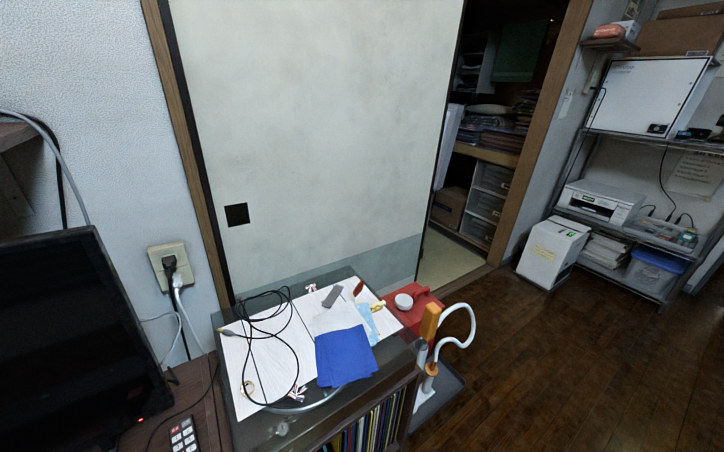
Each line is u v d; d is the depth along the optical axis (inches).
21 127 15.54
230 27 21.65
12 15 15.33
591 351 52.45
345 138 31.82
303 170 30.39
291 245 33.59
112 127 19.54
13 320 13.86
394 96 33.37
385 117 33.88
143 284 24.98
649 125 58.26
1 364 14.29
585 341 54.55
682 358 52.24
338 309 27.04
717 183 63.12
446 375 46.08
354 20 26.94
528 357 50.40
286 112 26.78
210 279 28.53
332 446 28.59
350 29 27.07
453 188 100.63
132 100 19.57
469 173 105.55
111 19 17.47
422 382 44.34
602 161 79.91
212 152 24.50
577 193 73.19
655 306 65.34
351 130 31.84
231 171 26.08
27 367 15.00
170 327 28.15
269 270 33.23
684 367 50.45
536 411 41.79
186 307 28.26
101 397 18.06
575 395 44.43
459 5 33.42
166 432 21.85
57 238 13.61
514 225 70.28
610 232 73.52
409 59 32.45
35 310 14.22
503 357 50.08
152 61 19.34
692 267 56.72
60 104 17.69
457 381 45.23
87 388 17.31
